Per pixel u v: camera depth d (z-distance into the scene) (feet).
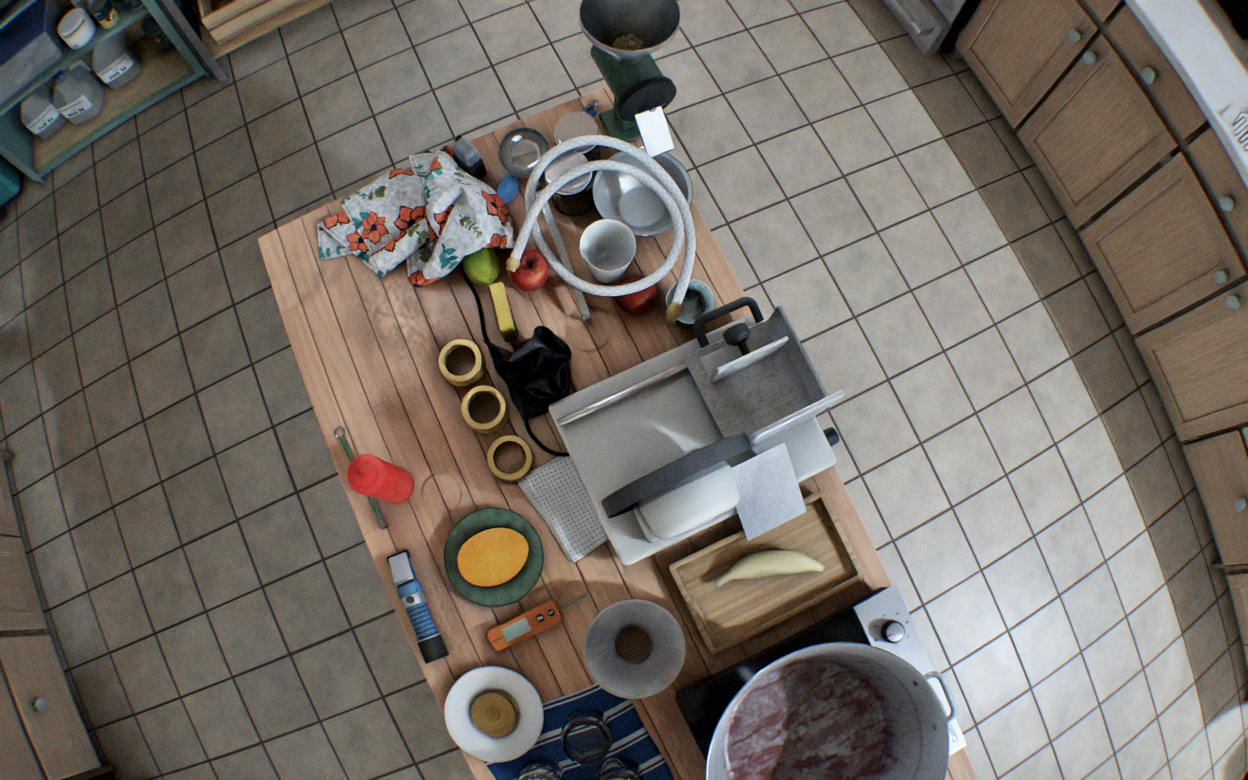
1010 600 6.587
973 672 6.442
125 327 7.074
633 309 3.903
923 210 7.422
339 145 7.511
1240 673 6.333
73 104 6.932
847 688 3.439
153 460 6.784
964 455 6.885
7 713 4.716
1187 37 4.610
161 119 7.618
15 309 7.117
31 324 7.077
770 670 3.317
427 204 3.922
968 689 6.407
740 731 3.394
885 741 3.360
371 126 7.562
